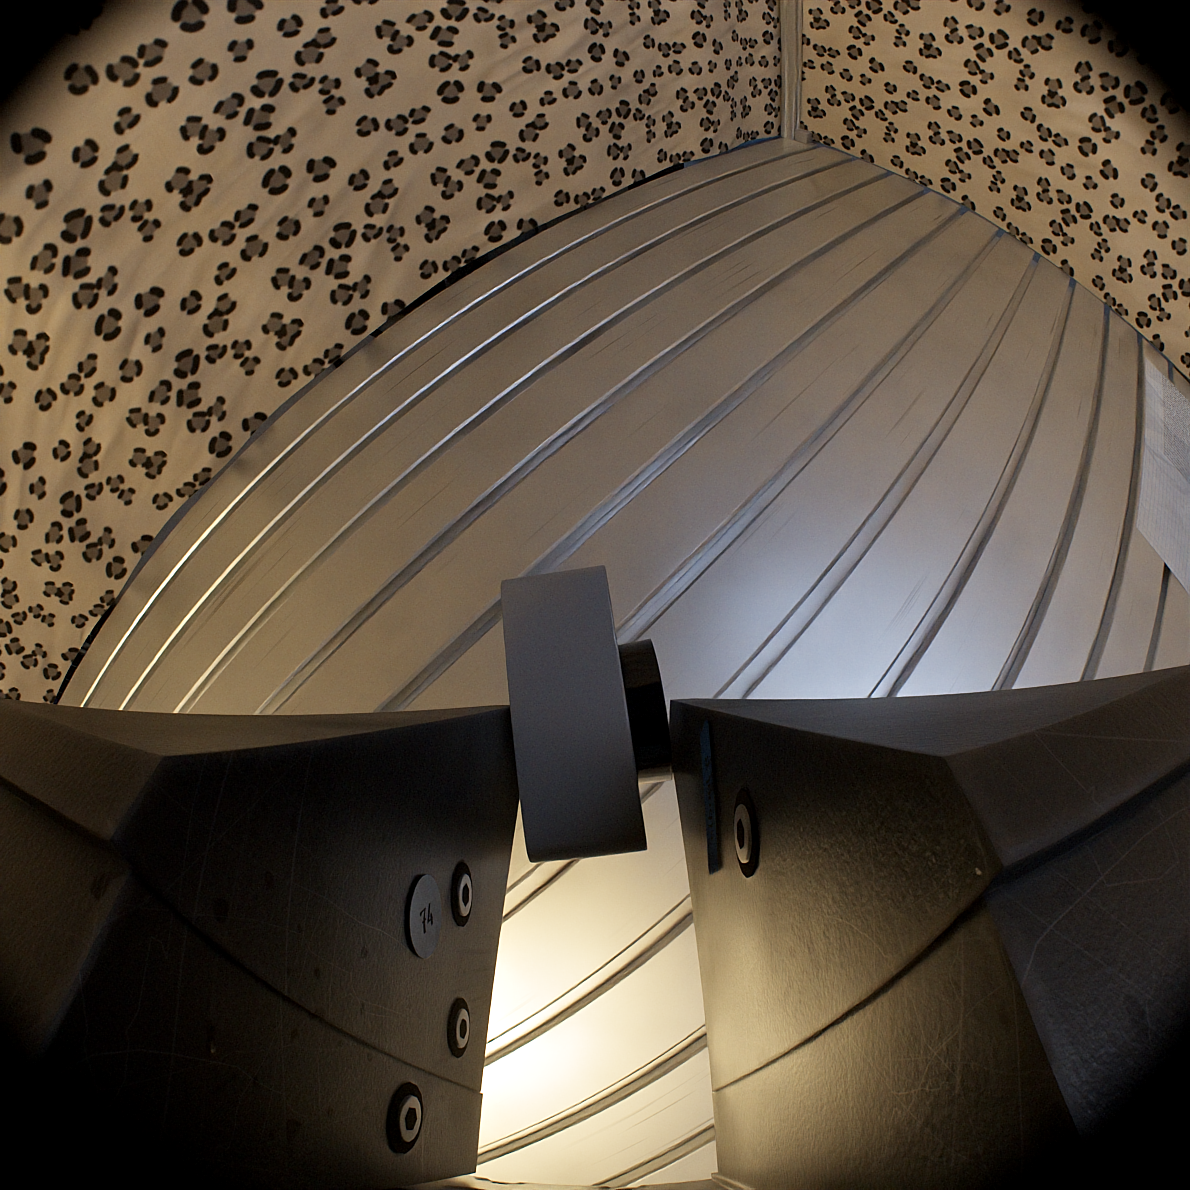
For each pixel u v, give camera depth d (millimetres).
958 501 226
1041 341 267
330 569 265
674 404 275
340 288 308
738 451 257
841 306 305
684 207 375
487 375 307
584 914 179
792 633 226
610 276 336
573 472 265
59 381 173
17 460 170
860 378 267
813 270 317
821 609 217
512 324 328
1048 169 233
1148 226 177
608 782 81
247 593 269
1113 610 183
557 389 292
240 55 120
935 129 309
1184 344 216
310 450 309
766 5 270
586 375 294
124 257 164
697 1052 144
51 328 146
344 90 189
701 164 421
